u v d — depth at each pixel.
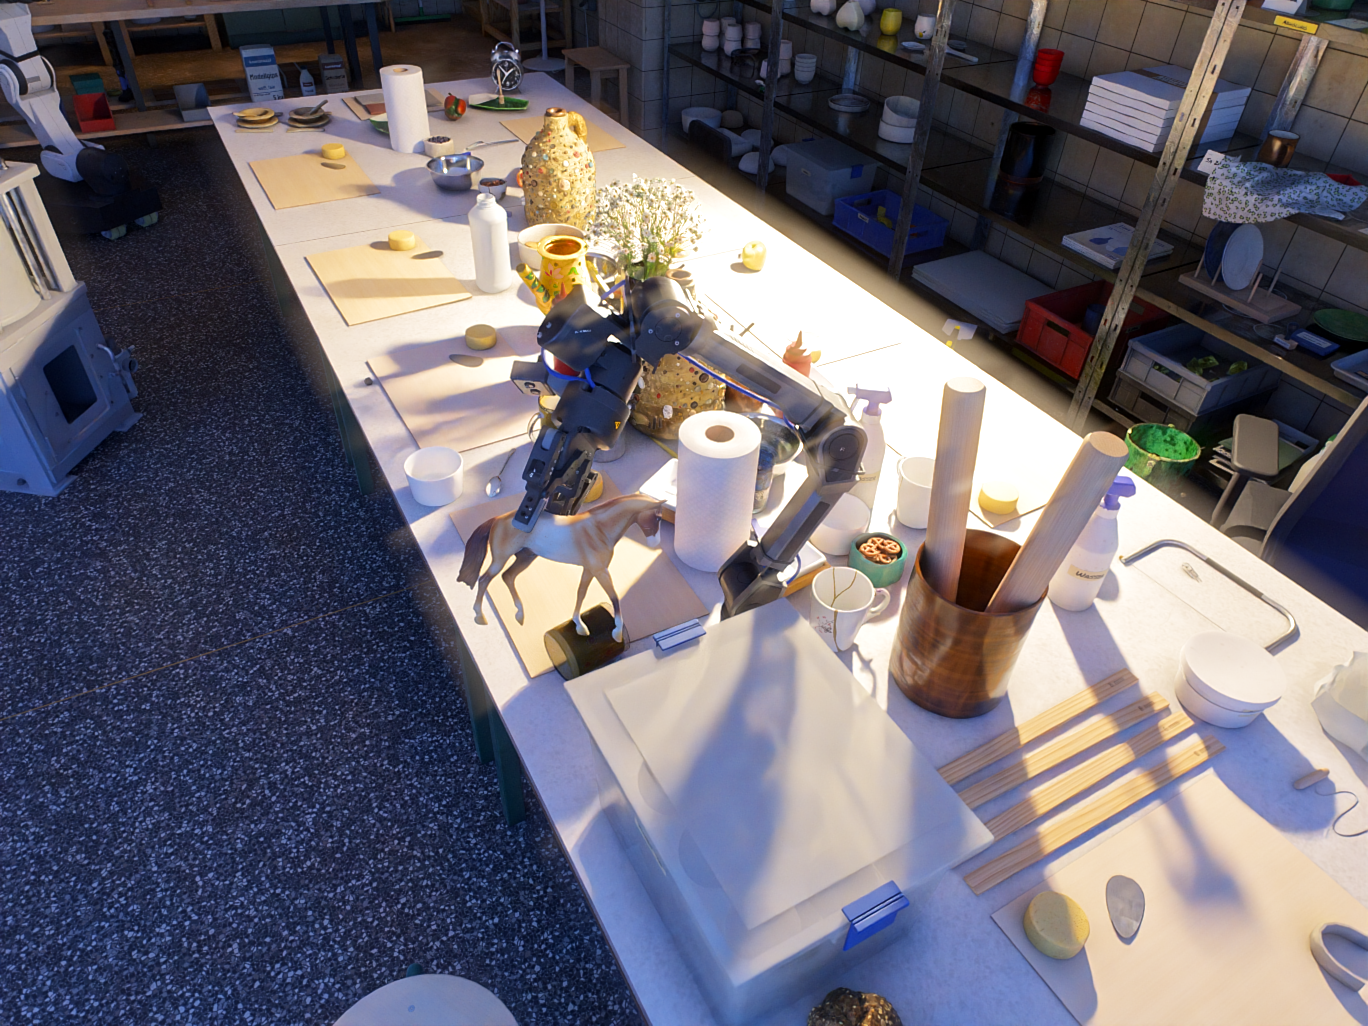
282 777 2.051
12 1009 1.664
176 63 6.289
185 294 3.761
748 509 1.438
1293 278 2.818
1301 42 2.606
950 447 1.119
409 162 2.849
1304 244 2.762
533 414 1.807
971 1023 0.970
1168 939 1.043
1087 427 3.243
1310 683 1.349
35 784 2.015
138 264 3.953
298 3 4.418
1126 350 3.168
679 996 0.981
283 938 1.778
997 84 3.134
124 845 1.914
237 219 4.348
